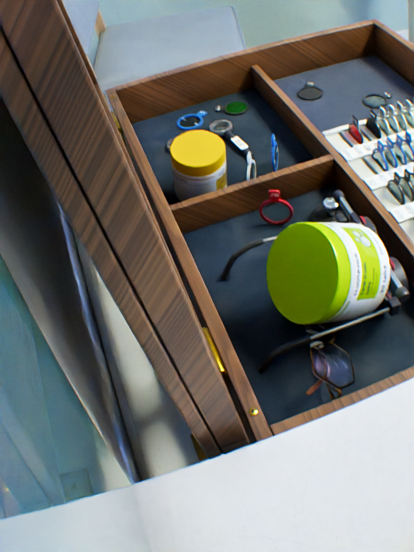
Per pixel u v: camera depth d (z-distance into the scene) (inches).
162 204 26.67
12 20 8.13
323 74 36.25
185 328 13.40
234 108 35.57
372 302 21.25
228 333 24.34
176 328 13.33
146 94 35.36
